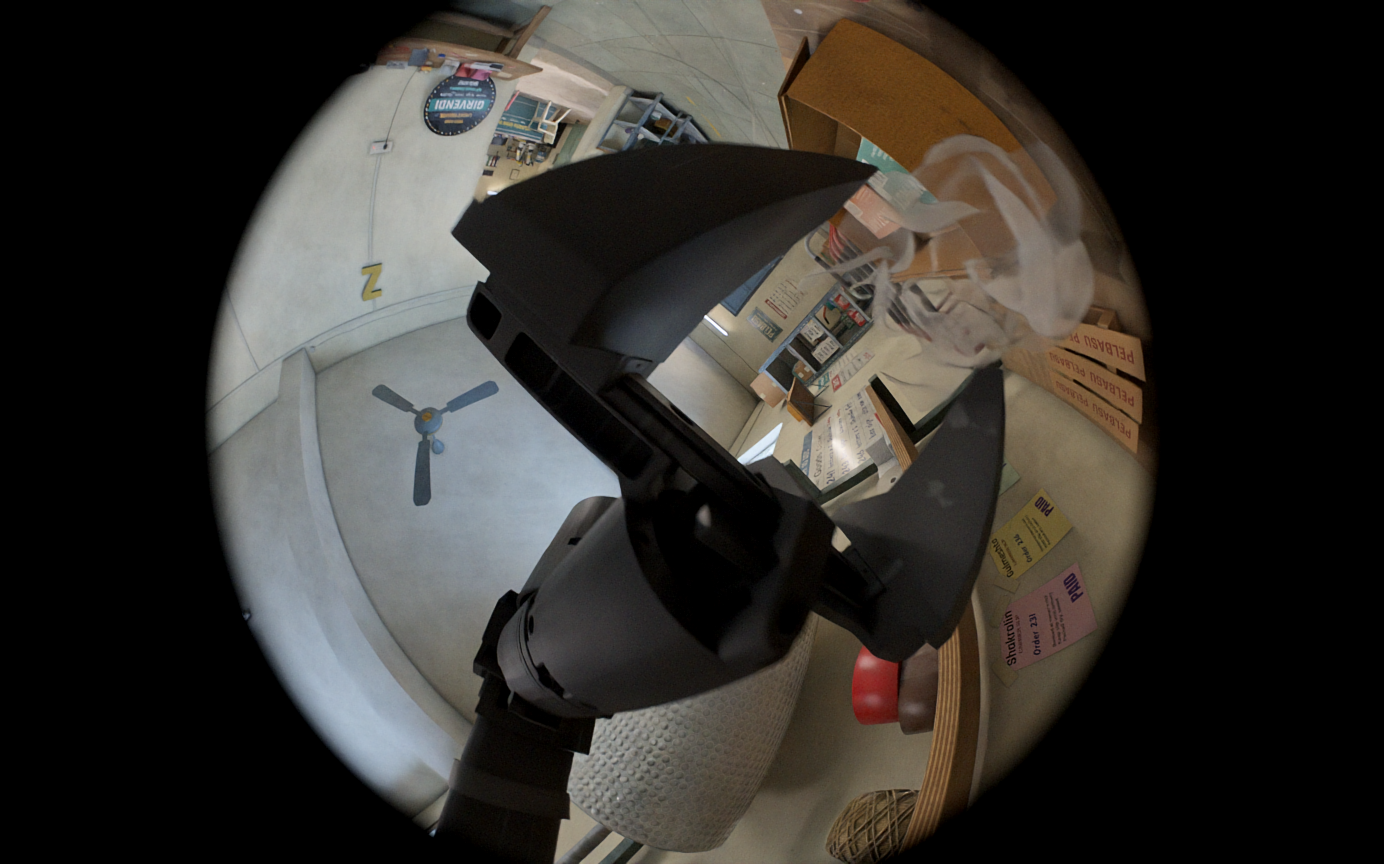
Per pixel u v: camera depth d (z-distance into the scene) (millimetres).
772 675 200
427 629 672
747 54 360
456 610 877
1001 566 135
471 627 871
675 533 52
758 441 2286
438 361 1699
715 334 4539
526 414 2014
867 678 118
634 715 162
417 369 1514
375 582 580
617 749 118
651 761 105
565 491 1827
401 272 1120
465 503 1310
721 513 52
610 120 1432
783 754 160
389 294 1130
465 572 1059
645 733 139
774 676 200
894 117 61
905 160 88
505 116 1609
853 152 225
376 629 373
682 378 3735
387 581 652
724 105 1049
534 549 1432
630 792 66
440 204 1008
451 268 1604
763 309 3933
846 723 153
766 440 2200
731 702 170
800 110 128
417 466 962
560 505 1736
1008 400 258
